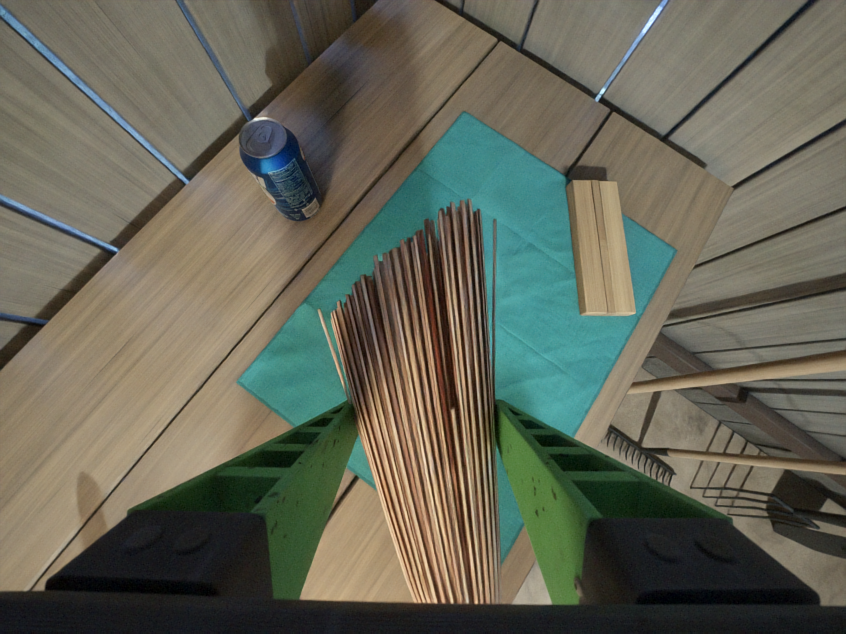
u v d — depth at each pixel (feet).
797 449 3.231
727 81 1.419
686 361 3.184
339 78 1.539
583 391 1.297
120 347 1.227
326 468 0.270
